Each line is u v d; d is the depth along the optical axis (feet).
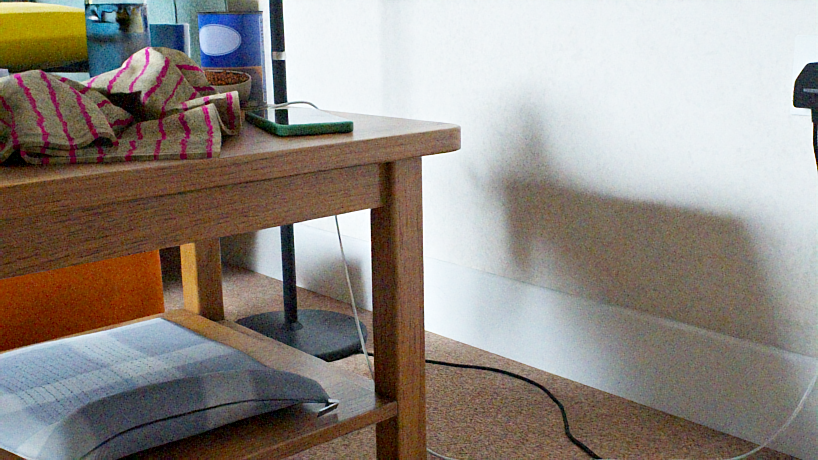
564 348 4.578
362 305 5.734
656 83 4.021
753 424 3.884
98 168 2.328
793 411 3.744
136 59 2.950
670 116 3.996
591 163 4.341
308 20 5.762
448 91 4.959
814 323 3.673
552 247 4.597
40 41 5.606
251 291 6.127
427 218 5.241
